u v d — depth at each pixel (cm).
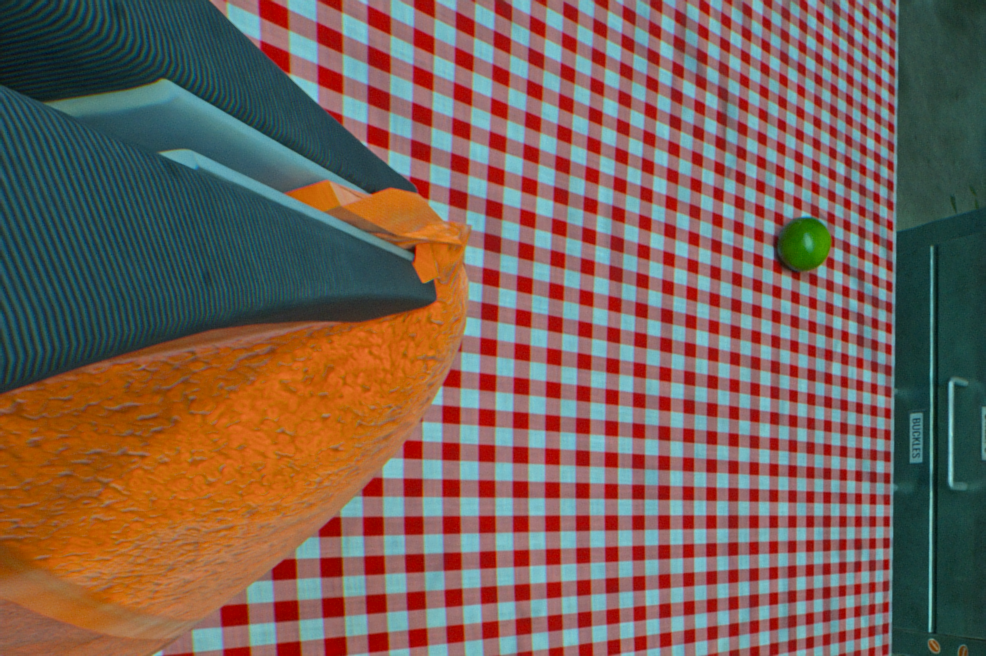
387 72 40.7
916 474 100.5
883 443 83.8
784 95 67.9
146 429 6.1
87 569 6.7
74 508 6.2
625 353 56.6
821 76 71.8
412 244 6.1
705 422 63.6
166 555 7.3
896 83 81.9
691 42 58.6
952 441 92.0
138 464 6.3
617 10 52.7
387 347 7.0
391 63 40.8
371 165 5.5
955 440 96.1
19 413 5.4
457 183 44.7
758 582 69.7
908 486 101.6
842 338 77.2
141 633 8.6
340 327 6.7
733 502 66.7
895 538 103.6
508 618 50.2
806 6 69.2
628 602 58.4
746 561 68.4
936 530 100.7
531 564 51.4
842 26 73.7
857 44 75.9
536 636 52.0
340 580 41.1
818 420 75.1
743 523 67.8
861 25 76.2
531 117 48.3
